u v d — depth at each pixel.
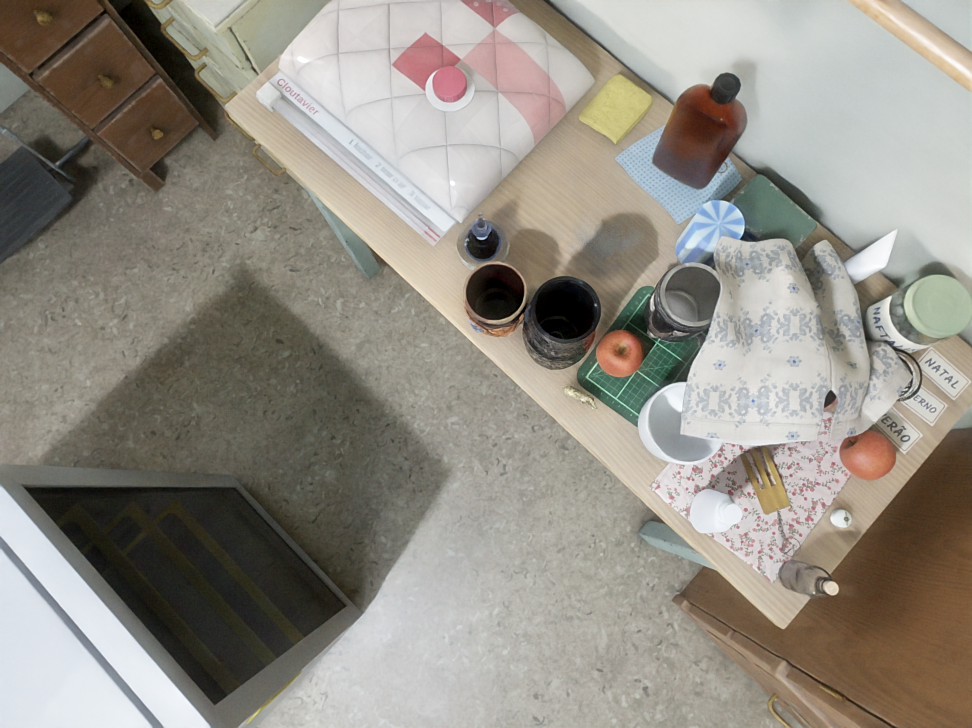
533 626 1.640
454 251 0.990
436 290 0.979
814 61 0.783
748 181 1.001
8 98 1.931
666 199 0.997
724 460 0.921
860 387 0.851
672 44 0.938
